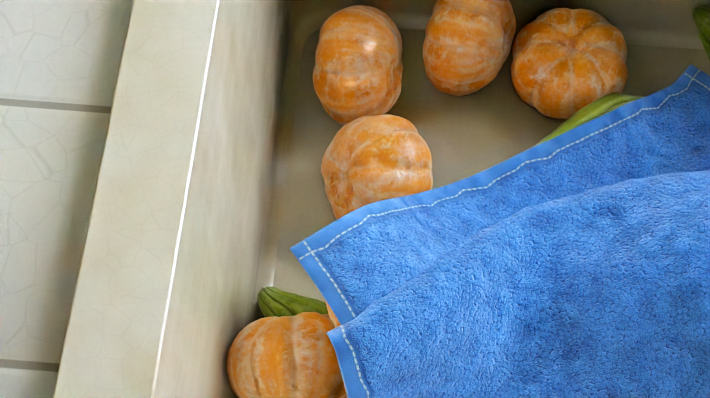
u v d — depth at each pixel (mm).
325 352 555
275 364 552
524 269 556
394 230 559
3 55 507
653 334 532
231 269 573
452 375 539
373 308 527
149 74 488
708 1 695
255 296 649
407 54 720
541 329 549
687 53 719
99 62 505
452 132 697
